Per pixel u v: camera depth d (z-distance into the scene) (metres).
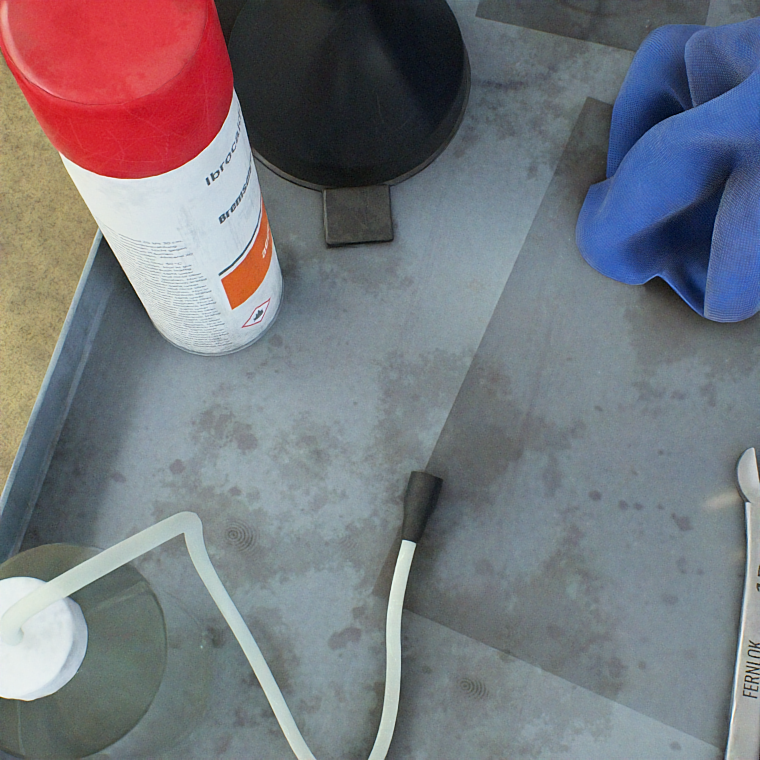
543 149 0.642
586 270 0.625
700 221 0.626
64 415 0.607
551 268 0.626
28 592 0.400
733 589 0.584
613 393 0.609
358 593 0.585
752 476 0.592
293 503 0.596
